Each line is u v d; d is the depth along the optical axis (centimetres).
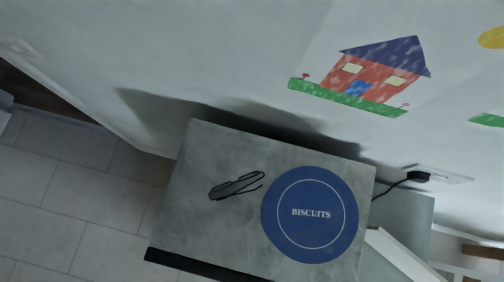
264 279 66.8
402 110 52.0
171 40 50.0
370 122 60.4
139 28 49.0
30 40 66.2
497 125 48.4
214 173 71.3
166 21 45.0
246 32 42.3
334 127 68.2
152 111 96.5
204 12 40.5
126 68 67.1
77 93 99.7
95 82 83.0
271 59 47.4
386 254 90.0
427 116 51.8
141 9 43.7
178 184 70.5
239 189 68.0
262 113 71.8
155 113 97.9
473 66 36.6
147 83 72.8
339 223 59.3
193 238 67.8
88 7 46.9
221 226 68.6
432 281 78.8
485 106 44.3
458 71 38.2
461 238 180.6
